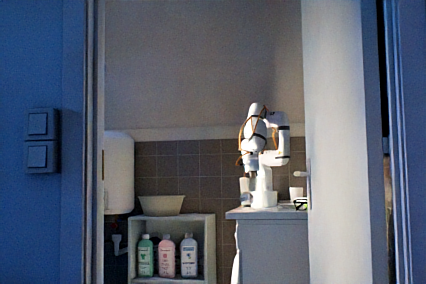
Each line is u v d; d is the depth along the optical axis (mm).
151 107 3202
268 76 2943
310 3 1764
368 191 1153
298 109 3079
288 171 3129
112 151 2980
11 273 1175
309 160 1805
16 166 1197
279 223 1948
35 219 1176
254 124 2273
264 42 2796
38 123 1159
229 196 3182
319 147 1653
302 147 3126
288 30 2730
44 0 1222
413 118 1032
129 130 3349
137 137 3334
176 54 2915
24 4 1231
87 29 1195
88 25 1196
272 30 2741
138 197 3024
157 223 3229
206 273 2862
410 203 1019
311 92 1768
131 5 2738
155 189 3274
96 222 1180
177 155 3268
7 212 1191
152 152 3300
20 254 1176
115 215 3085
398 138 1067
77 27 1188
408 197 1021
